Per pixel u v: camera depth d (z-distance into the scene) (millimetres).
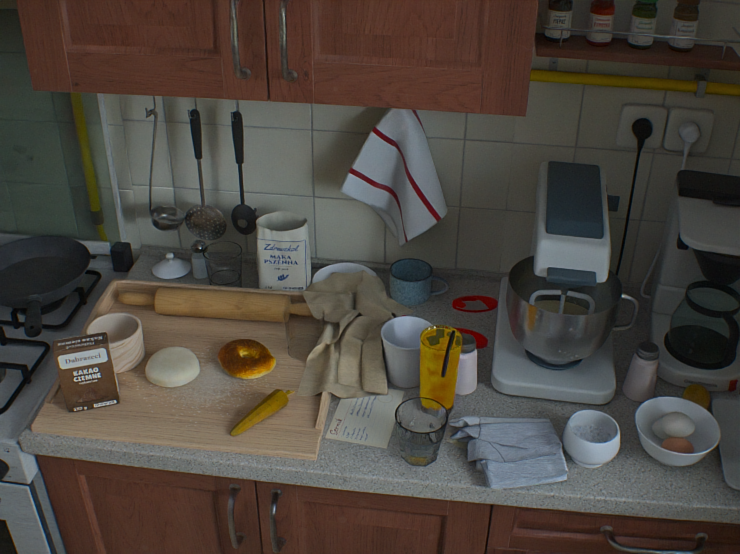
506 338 1588
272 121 1694
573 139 1637
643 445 1350
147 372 1488
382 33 1238
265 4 1234
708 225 1425
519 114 1279
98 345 1370
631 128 1600
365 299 1684
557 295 1594
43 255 1830
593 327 1409
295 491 1423
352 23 1236
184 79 1314
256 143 1724
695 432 1392
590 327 1407
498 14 1201
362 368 1511
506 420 1424
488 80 1256
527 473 1318
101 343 1373
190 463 1367
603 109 1596
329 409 1467
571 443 1331
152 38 1289
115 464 1445
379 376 1498
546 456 1332
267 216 1737
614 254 1763
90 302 1766
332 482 1350
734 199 1481
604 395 1462
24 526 1516
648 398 1483
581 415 1381
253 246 1861
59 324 1670
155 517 1510
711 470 1348
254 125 1703
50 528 1579
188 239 1871
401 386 1517
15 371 1568
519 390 1485
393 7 1216
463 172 1704
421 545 1464
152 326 1639
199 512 1490
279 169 1750
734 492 1307
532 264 1557
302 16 1237
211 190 1799
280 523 1473
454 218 1763
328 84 1291
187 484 1448
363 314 1670
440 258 1819
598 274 1374
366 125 1674
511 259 1799
